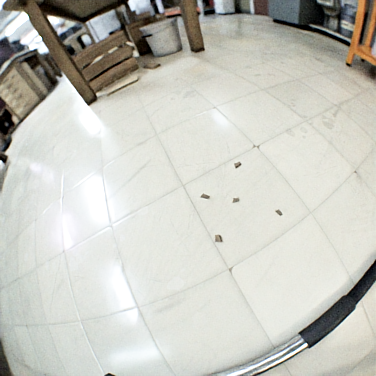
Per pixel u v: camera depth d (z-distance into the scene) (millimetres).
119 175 421
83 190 429
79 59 581
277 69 547
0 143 1613
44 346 196
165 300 260
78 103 823
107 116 599
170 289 269
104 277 298
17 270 342
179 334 223
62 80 1894
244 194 329
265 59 609
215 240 295
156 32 668
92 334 230
